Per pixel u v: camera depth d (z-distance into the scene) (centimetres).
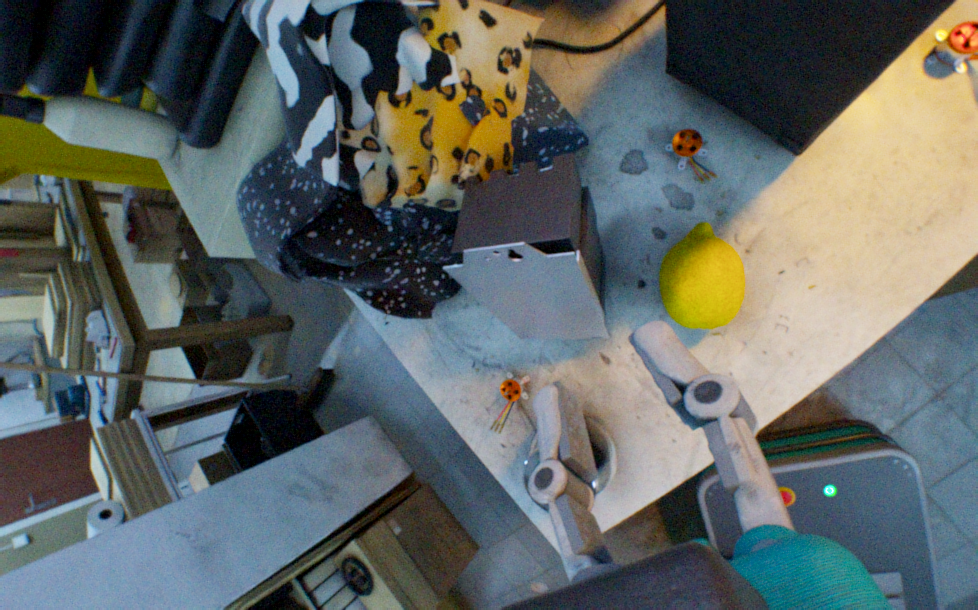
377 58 27.1
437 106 29.2
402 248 40.8
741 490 6.5
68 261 142.8
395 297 45.2
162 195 238.2
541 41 39.6
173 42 32.7
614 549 122.7
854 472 68.5
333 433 150.0
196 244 231.9
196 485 189.7
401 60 27.7
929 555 61.8
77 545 74.4
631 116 36.9
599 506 42.6
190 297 229.5
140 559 81.5
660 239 36.9
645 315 38.3
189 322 215.6
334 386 183.1
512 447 47.4
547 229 24.3
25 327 276.2
